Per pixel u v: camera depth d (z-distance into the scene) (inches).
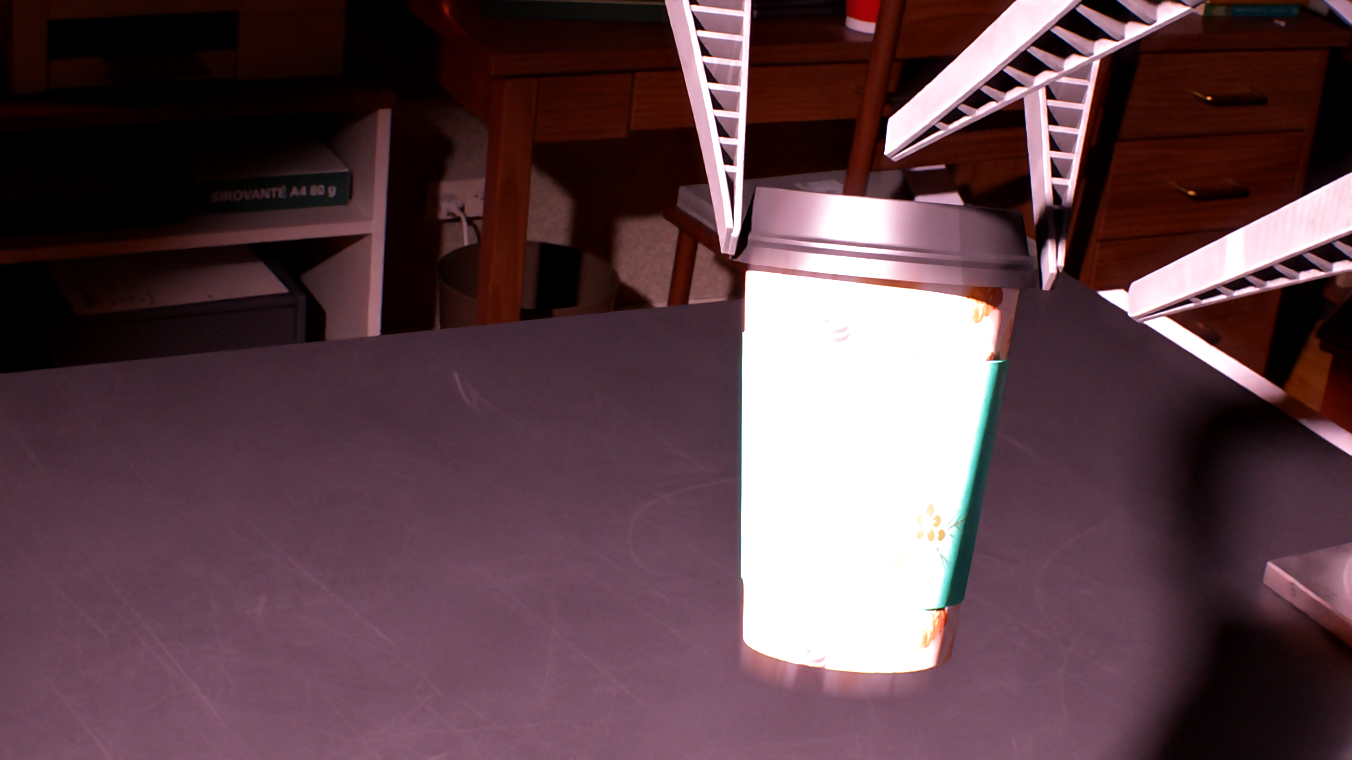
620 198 138.24
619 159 137.08
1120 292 67.25
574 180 136.07
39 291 107.88
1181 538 51.50
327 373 54.82
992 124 128.96
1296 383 149.07
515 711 41.38
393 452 51.12
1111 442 56.30
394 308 133.29
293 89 106.13
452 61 107.45
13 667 40.34
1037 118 25.32
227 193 108.06
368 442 51.45
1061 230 24.23
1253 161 125.68
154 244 104.57
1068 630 46.76
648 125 104.72
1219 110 122.75
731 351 59.15
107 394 52.11
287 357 55.44
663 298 142.83
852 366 23.08
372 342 56.96
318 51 107.29
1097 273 122.92
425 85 125.23
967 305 23.25
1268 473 55.52
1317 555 49.98
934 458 23.35
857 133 102.24
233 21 105.58
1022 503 52.39
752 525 24.11
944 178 116.76
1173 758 42.28
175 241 105.08
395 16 114.63
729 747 41.08
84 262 111.72
